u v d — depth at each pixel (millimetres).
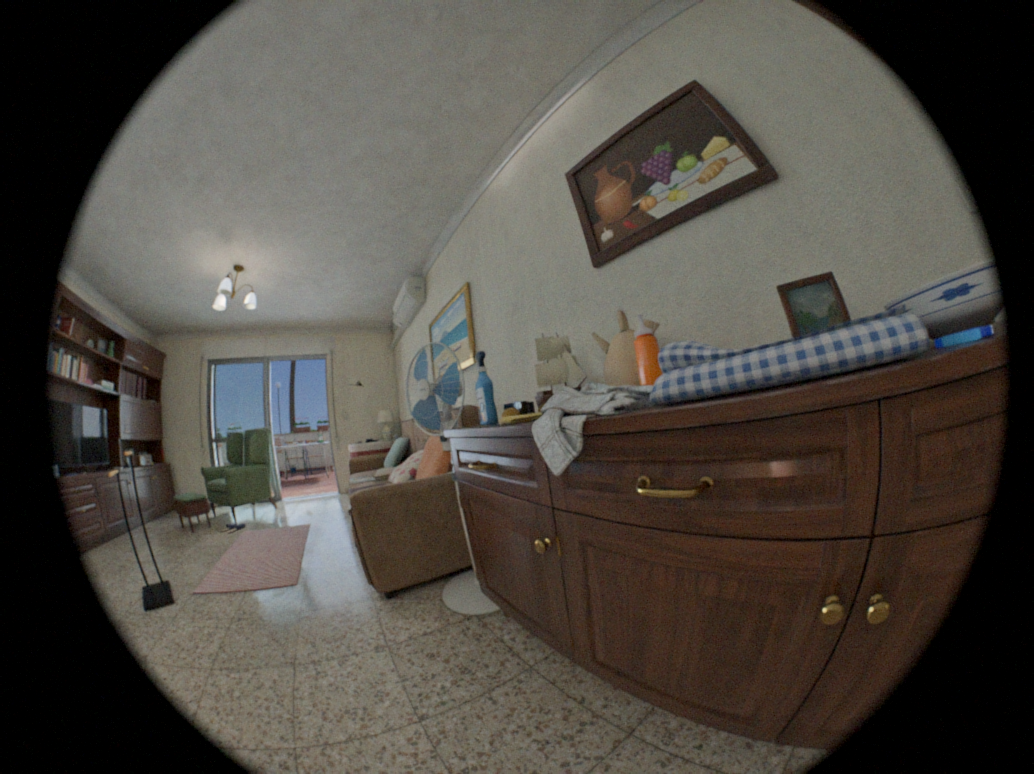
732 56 313
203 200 706
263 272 1723
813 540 168
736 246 554
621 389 458
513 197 1346
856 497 134
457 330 1934
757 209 480
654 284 779
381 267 2365
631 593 369
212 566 755
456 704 409
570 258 1055
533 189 1206
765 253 494
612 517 409
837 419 164
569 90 894
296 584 916
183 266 1030
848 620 91
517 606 683
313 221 1454
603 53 660
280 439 5040
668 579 320
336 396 3370
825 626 113
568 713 368
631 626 359
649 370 522
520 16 469
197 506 1201
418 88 779
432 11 377
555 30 549
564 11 442
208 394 2122
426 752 221
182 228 743
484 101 949
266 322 2604
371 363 3779
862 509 125
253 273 1662
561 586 511
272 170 871
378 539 1002
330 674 417
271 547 1271
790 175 373
